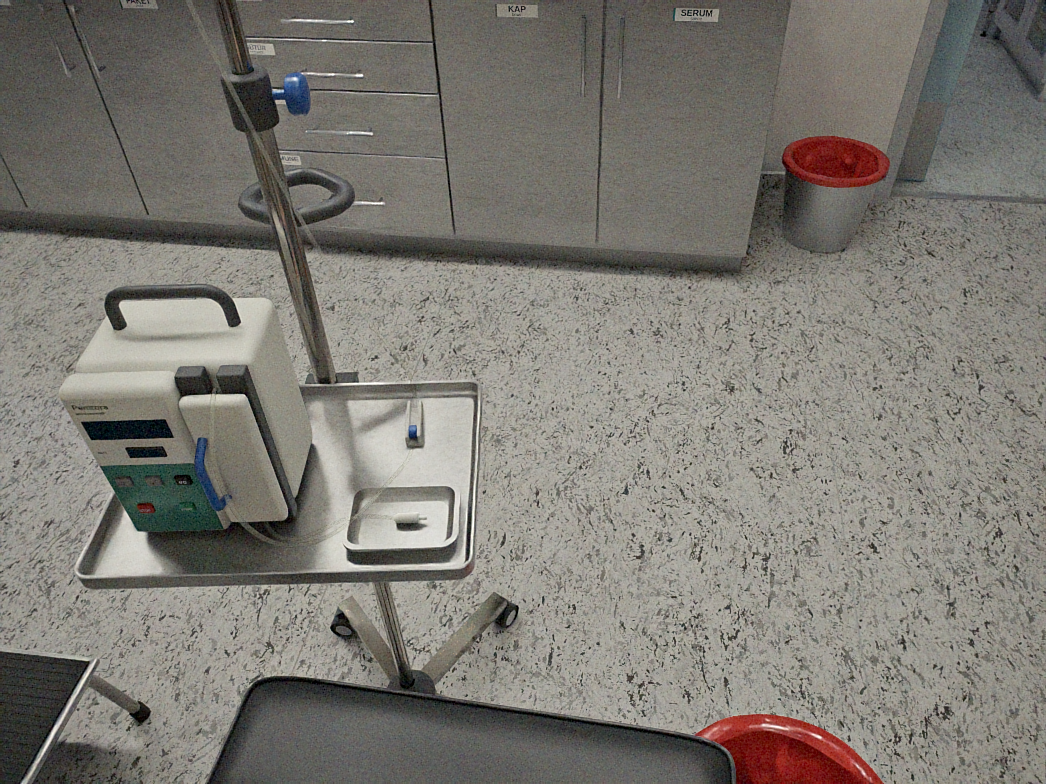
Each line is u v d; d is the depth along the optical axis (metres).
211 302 0.719
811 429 2.028
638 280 2.532
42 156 2.581
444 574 0.712
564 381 2.190
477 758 0.656
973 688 1.515
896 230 2.702
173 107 2.385
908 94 2.567
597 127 2.211
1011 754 1.423
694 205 2.321
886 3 2.410
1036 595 1.658
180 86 2.335
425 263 2.640
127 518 0.783
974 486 1.876
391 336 2.359
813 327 2.331
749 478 1.915
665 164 2.251
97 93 2.395
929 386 2.132
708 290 2.481
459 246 2.651
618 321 2.380
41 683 1.341
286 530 0.766
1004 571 1.703
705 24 1.987
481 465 1.971
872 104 2.614
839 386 2.143
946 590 1.673
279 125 2.367
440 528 0.761
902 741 1.446
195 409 0.647
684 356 2.253
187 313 0.708
